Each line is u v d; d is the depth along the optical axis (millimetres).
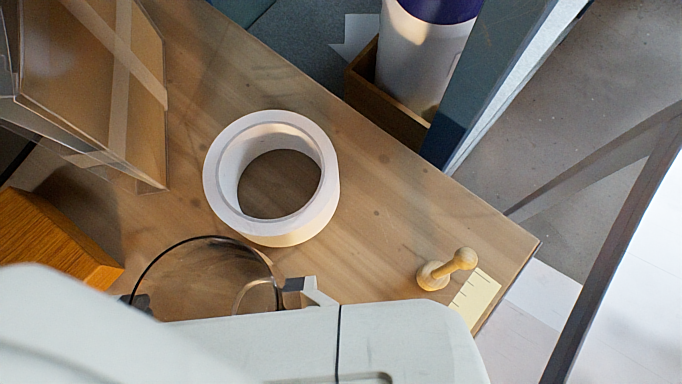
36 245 304
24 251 303
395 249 325
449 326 127
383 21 459
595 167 581
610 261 378
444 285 291
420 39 423
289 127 311
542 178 1273
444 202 336
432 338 122
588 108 1340
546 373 372
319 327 132
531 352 894
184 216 340
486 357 894
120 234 337
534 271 1044
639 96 1346
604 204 1242
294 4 834
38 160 360
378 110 575
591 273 400
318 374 111
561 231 1221
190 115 369
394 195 339
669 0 1445
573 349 352
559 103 1350
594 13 1448
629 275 362
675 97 1339
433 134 425
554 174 1276
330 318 137
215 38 394
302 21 821
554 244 1210
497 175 1281
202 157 356
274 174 349
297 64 791
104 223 341
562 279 1036
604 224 1223
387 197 339
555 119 1333
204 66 384
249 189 345
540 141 1311
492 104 749
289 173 349
